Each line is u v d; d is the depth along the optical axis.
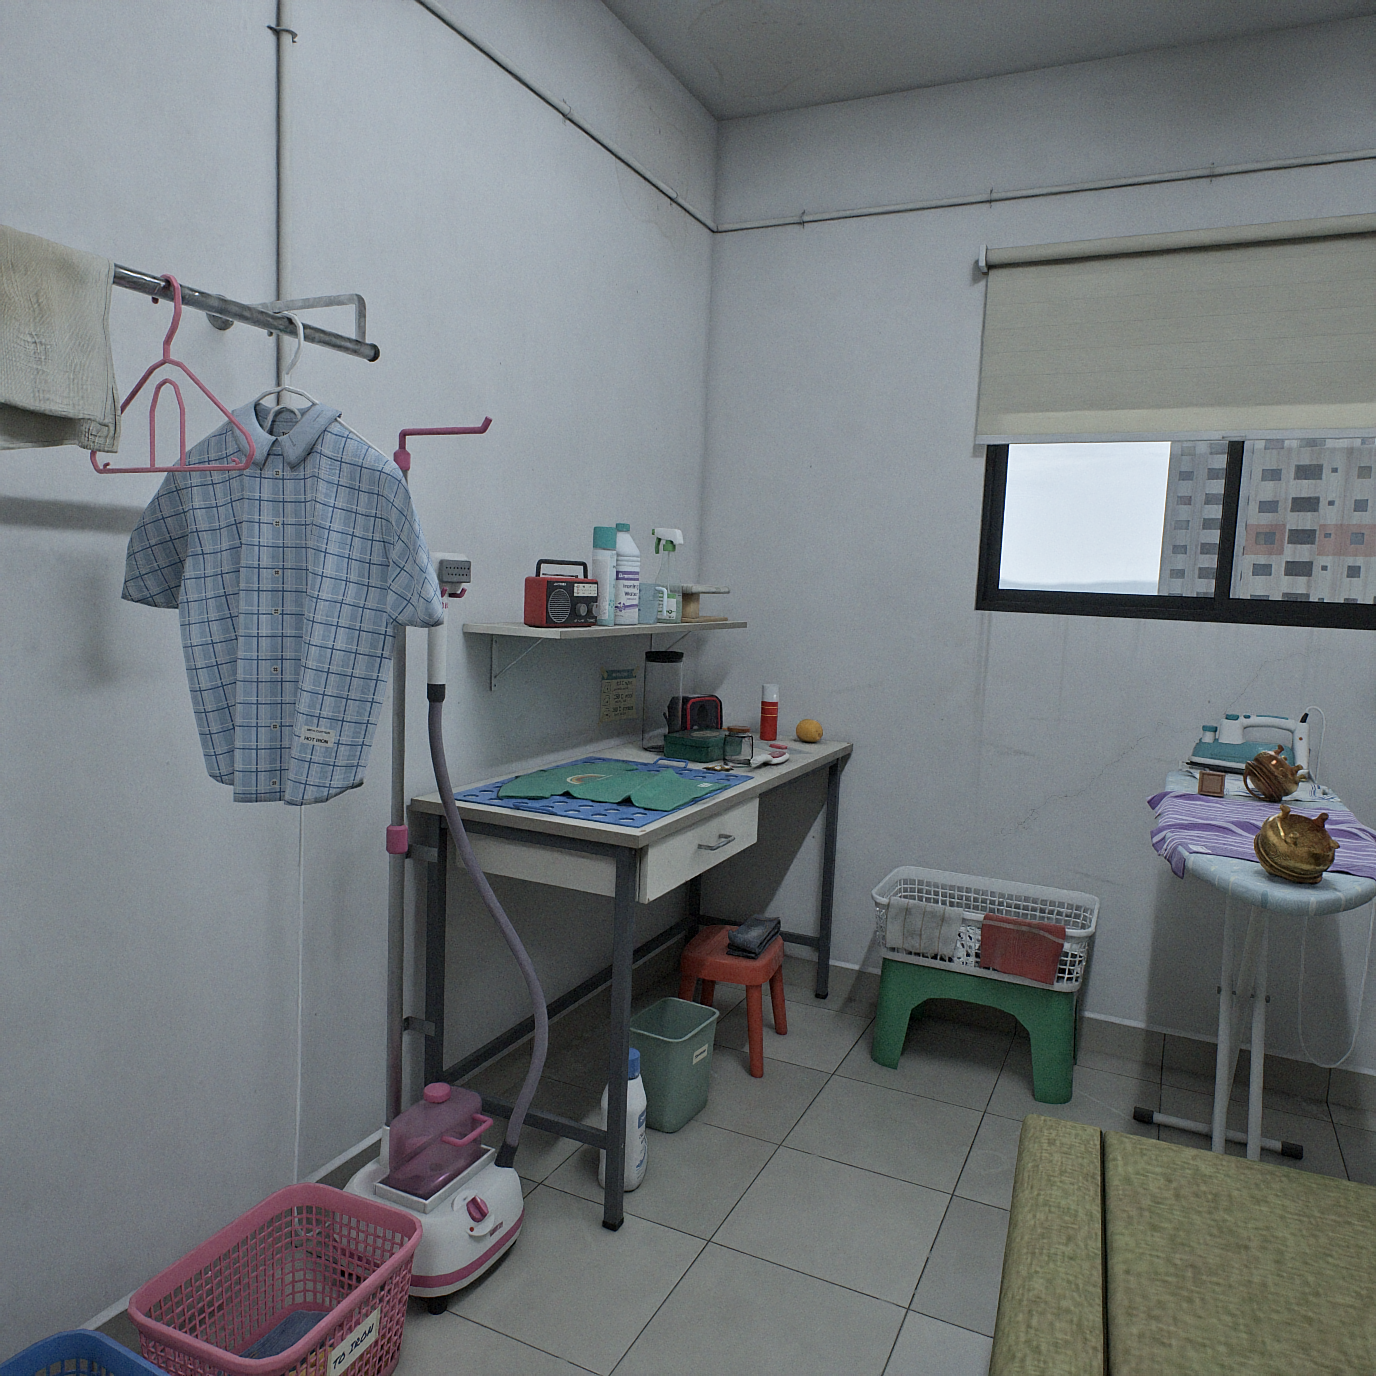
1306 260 2.584
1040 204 2.871
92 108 1.460
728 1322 1.821
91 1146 1.592
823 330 3.162
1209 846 1.793
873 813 3.210
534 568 2.543
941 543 3.058
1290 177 2.614
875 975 3.237
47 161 1.410
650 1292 1.889
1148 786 2.865
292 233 1.793
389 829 1.900
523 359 2.431
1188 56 2.690
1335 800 2.263
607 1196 2.061
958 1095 2.677
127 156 1.512
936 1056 2.895
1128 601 2.916
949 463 3.030
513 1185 1.957
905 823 3.169
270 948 1.882
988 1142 2.454
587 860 2.068
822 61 2.854
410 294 2.070
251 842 1.823
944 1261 2.012
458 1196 1.864
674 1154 2.346
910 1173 2.310
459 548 2.275
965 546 3.029
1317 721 2.680
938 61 2.827
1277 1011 2.770
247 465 1.198
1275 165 2.611
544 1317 1.814
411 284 2.070
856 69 2.890
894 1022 2.805
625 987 2.010
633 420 2.926
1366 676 2.626
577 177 2.571
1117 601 2.928
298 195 1.798
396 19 1.973
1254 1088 2.012
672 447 3.157
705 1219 2.112
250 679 1.448
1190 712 2.806
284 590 1.452
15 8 1.357
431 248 2.114
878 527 3.135
